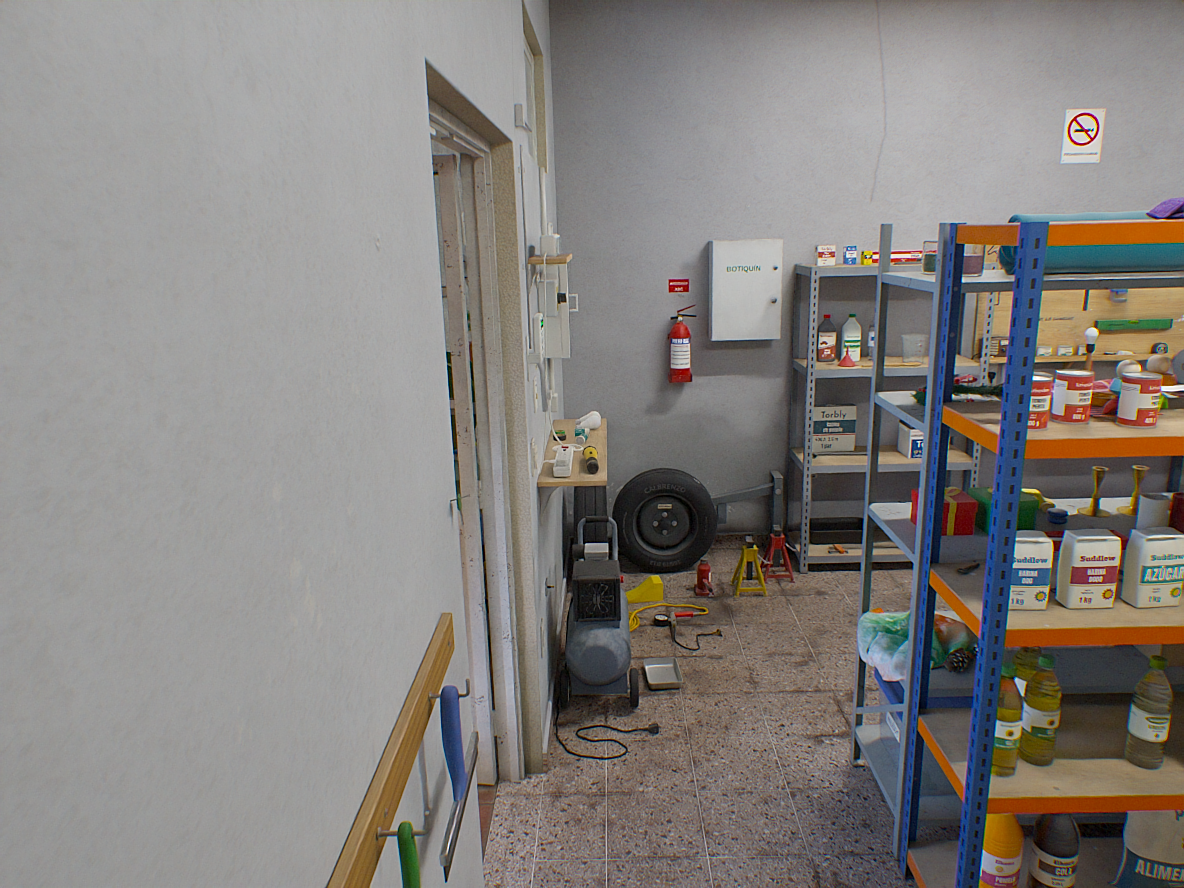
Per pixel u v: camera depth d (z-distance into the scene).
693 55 4.201
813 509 4.803
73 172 0.400
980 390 2.423
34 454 0.369
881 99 4.250
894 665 2.406
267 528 0.617
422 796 1.086
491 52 1.943
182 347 0.499
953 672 2.394
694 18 4.158
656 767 2.907
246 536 0.581
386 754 0.899
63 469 0.388
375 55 0.942
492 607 2.700
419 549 1.101
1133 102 4.251
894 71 4.217
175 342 0.491
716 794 2.761
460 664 1.375
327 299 0.761
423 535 1.127
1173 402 2.008
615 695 3.363
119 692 0.428
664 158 4.325
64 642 0.386
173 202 0.493
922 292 4.493
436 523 1.212
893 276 2.370
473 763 1.188
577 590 3.166
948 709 2.278
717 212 4.392
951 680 2.353
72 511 0.394
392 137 1.010
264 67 0.631
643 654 3.677
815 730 3.095
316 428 0.725
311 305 0.719
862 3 4.139
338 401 0.785
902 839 2.396
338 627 0.770
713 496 4.644
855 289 4.490
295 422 0.676
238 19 0.587
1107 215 2.183
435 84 1.419
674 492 4.401
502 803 2.744
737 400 4.644
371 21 0.929
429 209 1.214
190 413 0.507
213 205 0.543
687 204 4.382
